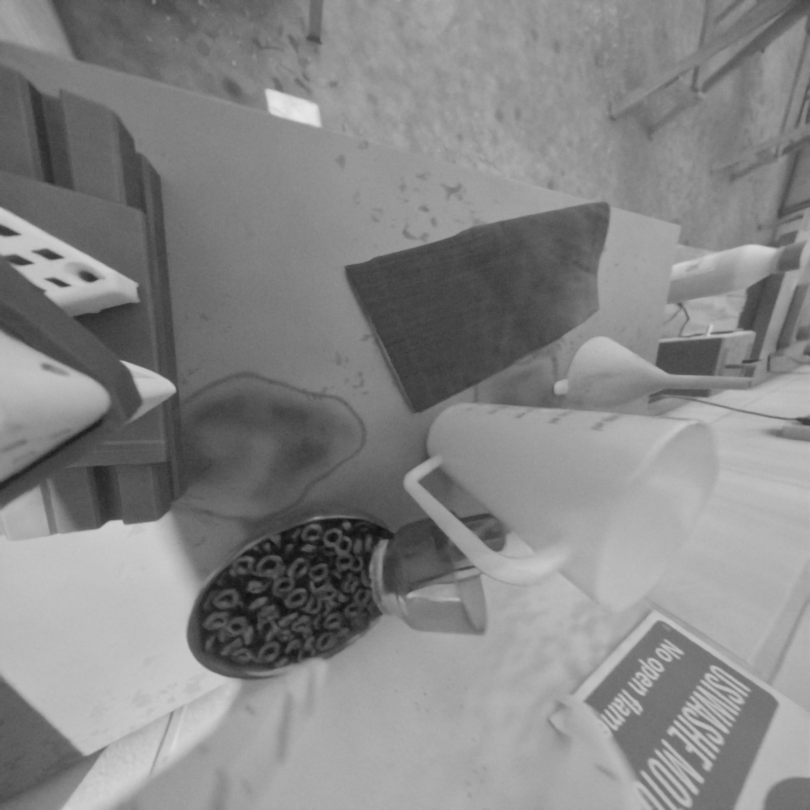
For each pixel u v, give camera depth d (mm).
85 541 155
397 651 237
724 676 195
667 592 263
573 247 263
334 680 220
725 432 639
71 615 160
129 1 642
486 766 166
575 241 261
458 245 213
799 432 558
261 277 164
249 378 174
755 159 2338
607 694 192
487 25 1036
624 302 353
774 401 839
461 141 1097
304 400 193
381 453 234
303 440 199
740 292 882
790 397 862
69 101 94
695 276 468
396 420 233
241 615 154
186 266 147
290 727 58
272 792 165
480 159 1153
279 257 165
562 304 288
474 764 167
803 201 2771
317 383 194
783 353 1034
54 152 99
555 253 255
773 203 2757
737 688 187
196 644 146
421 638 245
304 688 65
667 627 230
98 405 55
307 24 794
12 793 168
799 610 234
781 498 383
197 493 175
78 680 170
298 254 170
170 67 696
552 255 254
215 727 50
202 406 165
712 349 540
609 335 355
